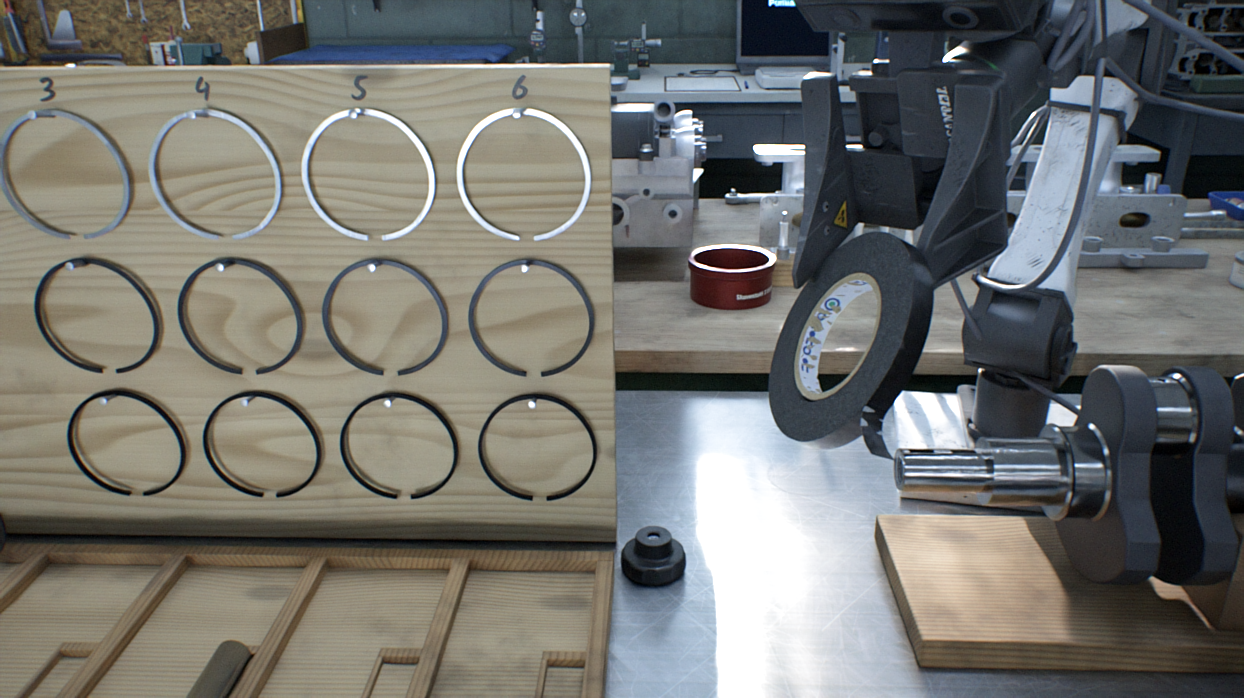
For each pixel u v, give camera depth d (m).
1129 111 0.817
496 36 3.415
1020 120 3.460
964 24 0.493
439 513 0.748
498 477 0.734
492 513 0.747
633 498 0.816
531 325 0.684
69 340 0.702
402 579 0.689
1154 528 0.595
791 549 0.745
